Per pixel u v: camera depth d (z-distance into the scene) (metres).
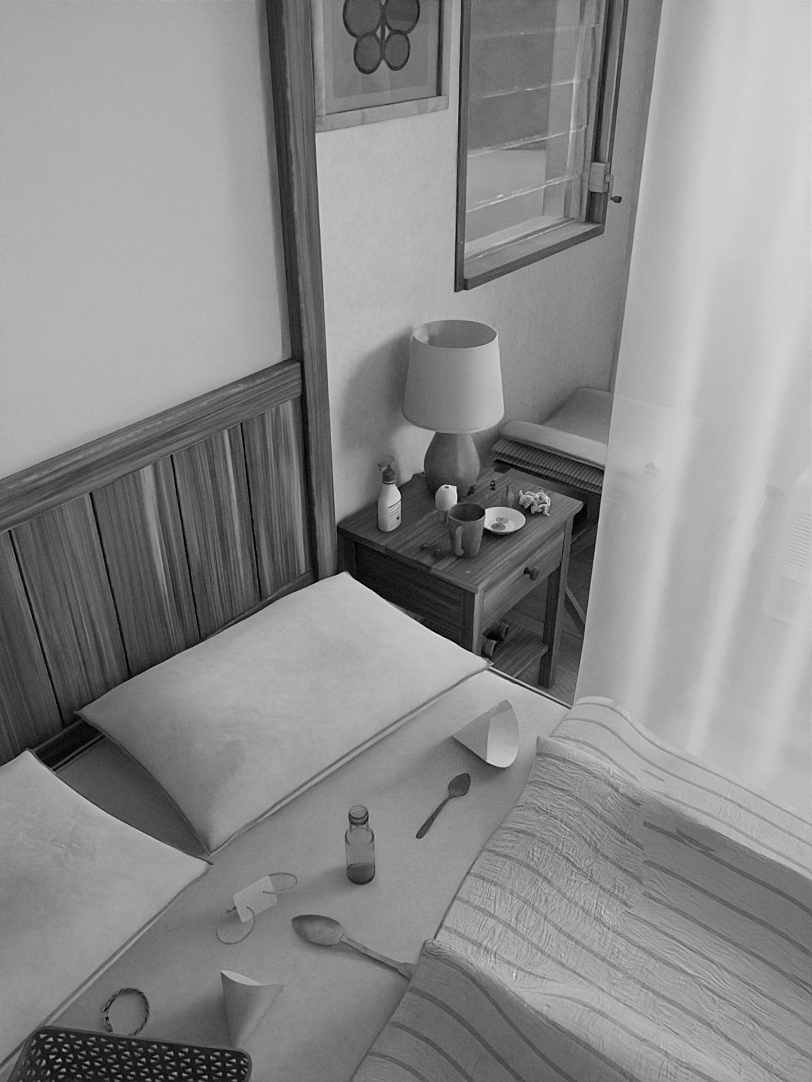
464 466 2.171
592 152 2.625
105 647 1.632
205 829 1.352
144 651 1.713
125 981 1.237
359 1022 1.190
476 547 1.998
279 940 1.291
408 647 1.656
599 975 1.240
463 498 2.230
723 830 1.441
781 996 1.214
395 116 1.842
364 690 1.558
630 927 1.304
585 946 1.279
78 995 1.172
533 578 2.100
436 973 1.158
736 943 1.280
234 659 1.608
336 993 1.224
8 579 1.423
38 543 1.446
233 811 1.367
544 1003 1.108
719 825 1.450
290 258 1.679
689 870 1.356
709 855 1.348
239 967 1.255
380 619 1.722
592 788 1.424
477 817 1.477
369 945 1.284
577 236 2.604
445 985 1.143
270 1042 1.167
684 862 1.363
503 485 2.284
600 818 1.402
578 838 1.392
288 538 1.943
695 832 1.363
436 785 1.535
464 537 1.970
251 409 1.715
